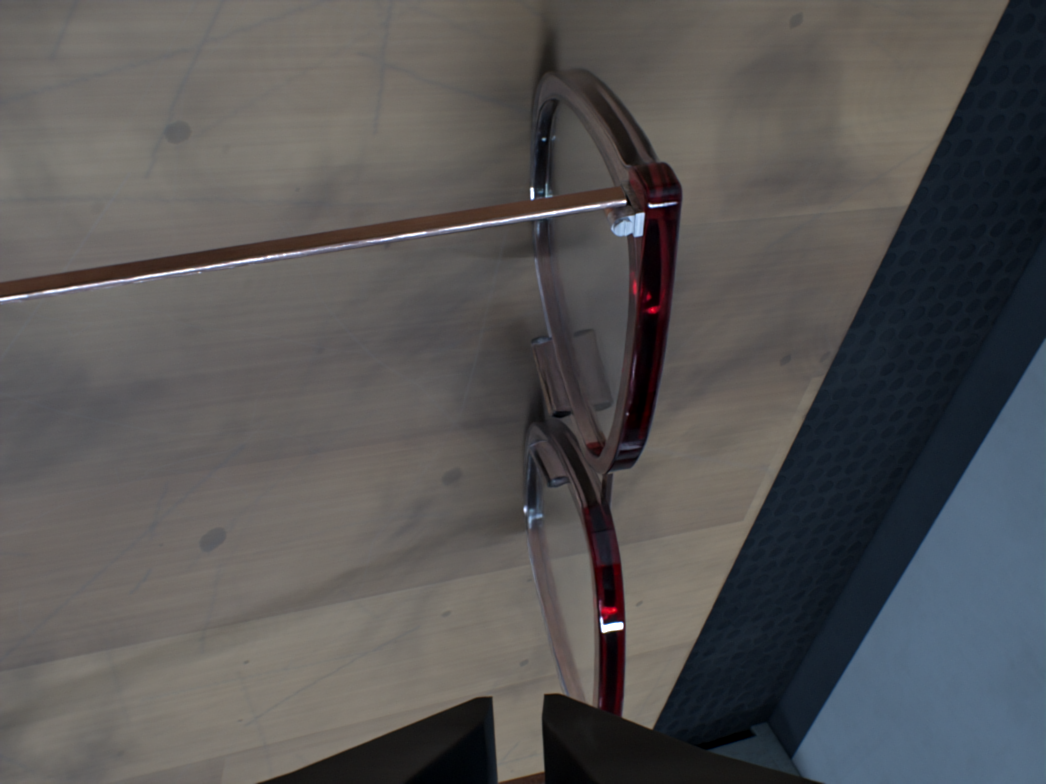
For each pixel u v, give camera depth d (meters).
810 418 2.037
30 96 0.182
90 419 0.223
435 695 0.320
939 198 1.821
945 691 2.257
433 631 0.302
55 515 0.233
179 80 0.189
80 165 0.192
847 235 0.272
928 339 2.029
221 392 0.230
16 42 0.176
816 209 0.263
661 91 0.227
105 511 0.237
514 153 0.223
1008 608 2.122
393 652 0.301
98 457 0.229
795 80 0.238
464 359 0.250
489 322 0.246
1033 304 2.009
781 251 0.266
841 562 2.369
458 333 0.245
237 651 0.278
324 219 0.216
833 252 0.273
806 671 2.551
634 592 0.326
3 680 0.255
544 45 0.211
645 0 0.213
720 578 0.339
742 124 0.240
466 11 0.201
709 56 0.226
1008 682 2.140
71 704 0.268
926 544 2.253
